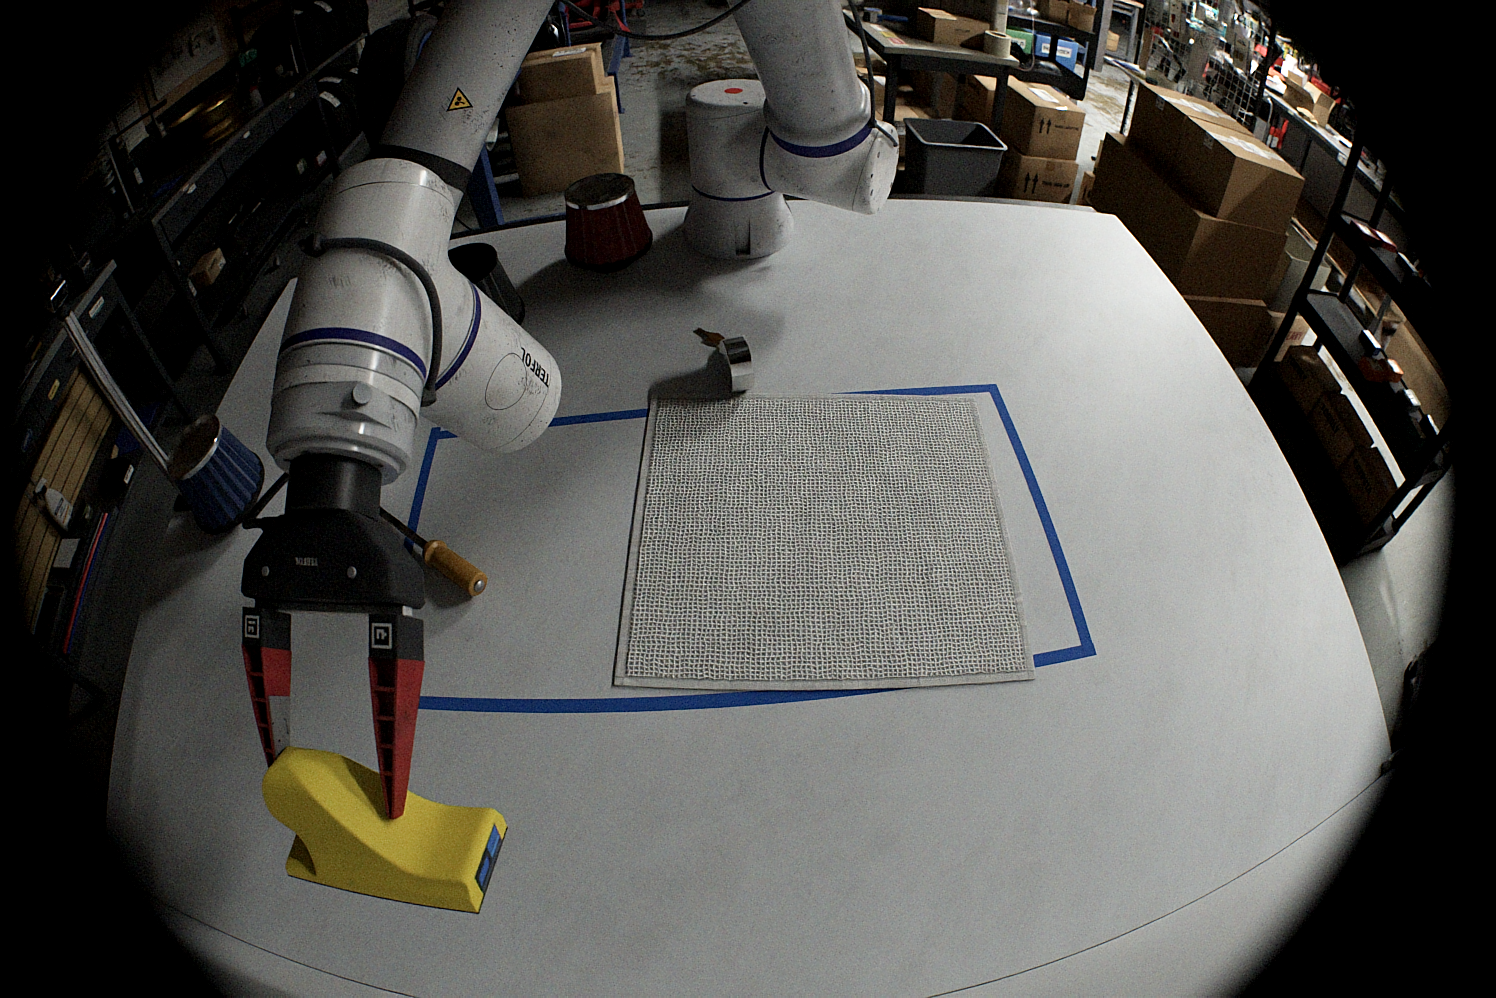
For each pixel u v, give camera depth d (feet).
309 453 1.009
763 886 1.763
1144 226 6.206
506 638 2.312
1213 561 2.341
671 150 10.501
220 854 1.659
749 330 3.272
